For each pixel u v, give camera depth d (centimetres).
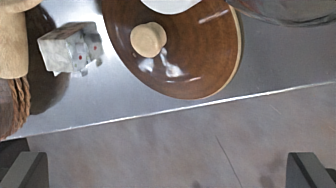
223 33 69.9
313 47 66.1
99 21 81.1
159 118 212.7
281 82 70.2
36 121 97.5
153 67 76.4
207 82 74.1
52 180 262.1
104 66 84.1
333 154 181.1
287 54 68.2
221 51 71.0
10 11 73.7
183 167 216.7
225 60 71.6
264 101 186.3
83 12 81.9
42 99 94.3
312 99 177.0
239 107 192.4
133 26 74.9
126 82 83.2
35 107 96.1
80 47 82.5
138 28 71.3
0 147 252.1
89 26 82.4
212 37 70.4
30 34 89.4
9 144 253.6
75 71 83.2
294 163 18.1
